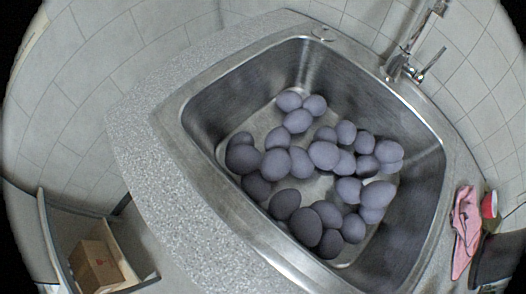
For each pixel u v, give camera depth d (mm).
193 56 306
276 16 397
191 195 196
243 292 151
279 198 314
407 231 234
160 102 249
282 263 166
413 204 273
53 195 319
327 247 272
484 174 218
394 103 307
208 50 314
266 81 396
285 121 403
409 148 339
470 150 252
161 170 206
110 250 615
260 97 424
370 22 300
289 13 413
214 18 660
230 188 201
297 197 324
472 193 171
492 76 101
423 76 238
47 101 191
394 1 210
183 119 253
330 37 344
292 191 330
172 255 162
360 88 353
